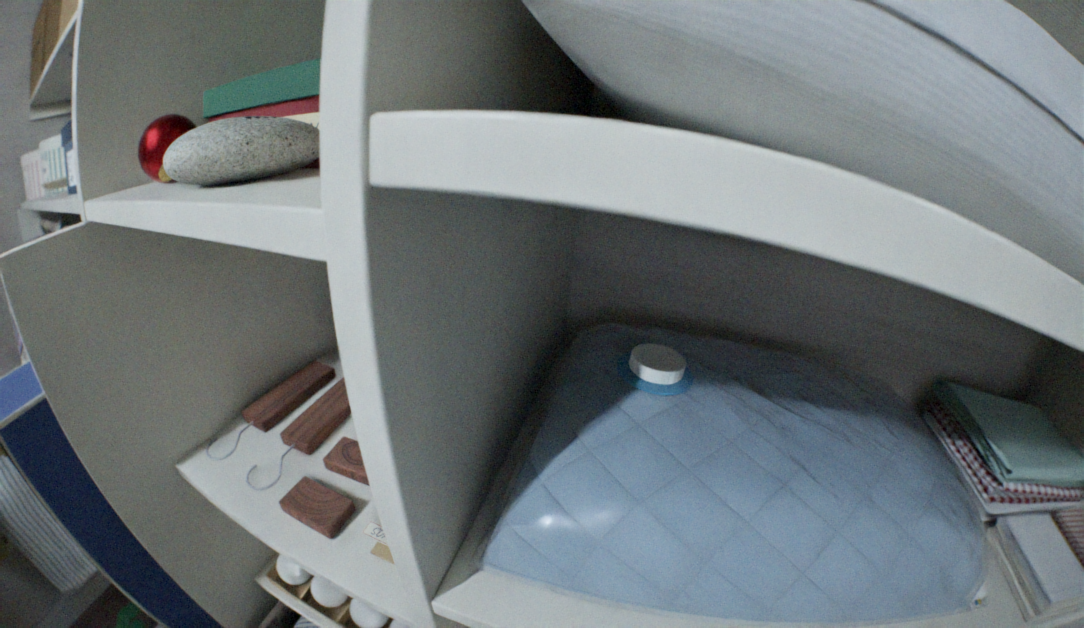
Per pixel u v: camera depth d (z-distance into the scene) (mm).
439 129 92
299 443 388
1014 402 318
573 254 497
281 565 438
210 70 279
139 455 276
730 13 79
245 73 325
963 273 65
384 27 88
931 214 64
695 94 119
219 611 364
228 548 402
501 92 177
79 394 205
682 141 78
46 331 167
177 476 328
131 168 231
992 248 59
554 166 88
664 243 467
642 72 119
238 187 170
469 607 215
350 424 456
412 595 213
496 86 170
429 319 160
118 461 247
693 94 119
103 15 133
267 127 176
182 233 142
